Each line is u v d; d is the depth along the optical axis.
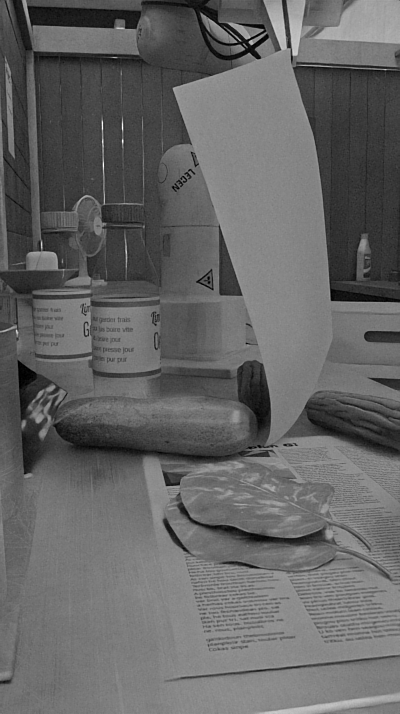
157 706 0.226
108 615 0.284
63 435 0.524
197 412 0.473
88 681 0.239
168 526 0.375
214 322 0.875
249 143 0.484
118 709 0.224
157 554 0.342
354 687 0.234
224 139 0.459
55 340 0.700
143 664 0.250
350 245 3.599
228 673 0.244
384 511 0.392
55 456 0.507
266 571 0.320
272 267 0.502
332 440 0.540
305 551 0.327
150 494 0.424
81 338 0.709
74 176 3.288
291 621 0.276
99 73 3.234
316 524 0.334
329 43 3.353
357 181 3.551
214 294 0.899
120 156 3.313
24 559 0.328
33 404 0.518
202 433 0.466
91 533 0.368
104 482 0.449
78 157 3.277
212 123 0.449
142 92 3.285
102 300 0.591
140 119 3.302
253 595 0.298
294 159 0.540
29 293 0.888
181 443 0.478
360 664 0.248
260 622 0.276
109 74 3.243
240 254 0.465
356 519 0.381
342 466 0.475
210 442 0.465
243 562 0.330
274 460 0.490
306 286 0.566
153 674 0.243
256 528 0.336
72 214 0.701
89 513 0.396
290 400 0.532
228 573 0.319
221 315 0.880
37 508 0.399
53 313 0.696
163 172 0.870
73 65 3.207
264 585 0.307
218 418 0.464
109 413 0.509
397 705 0.224
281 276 0.514
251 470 0.407
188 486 0.386
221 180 0.452
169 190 0.868
